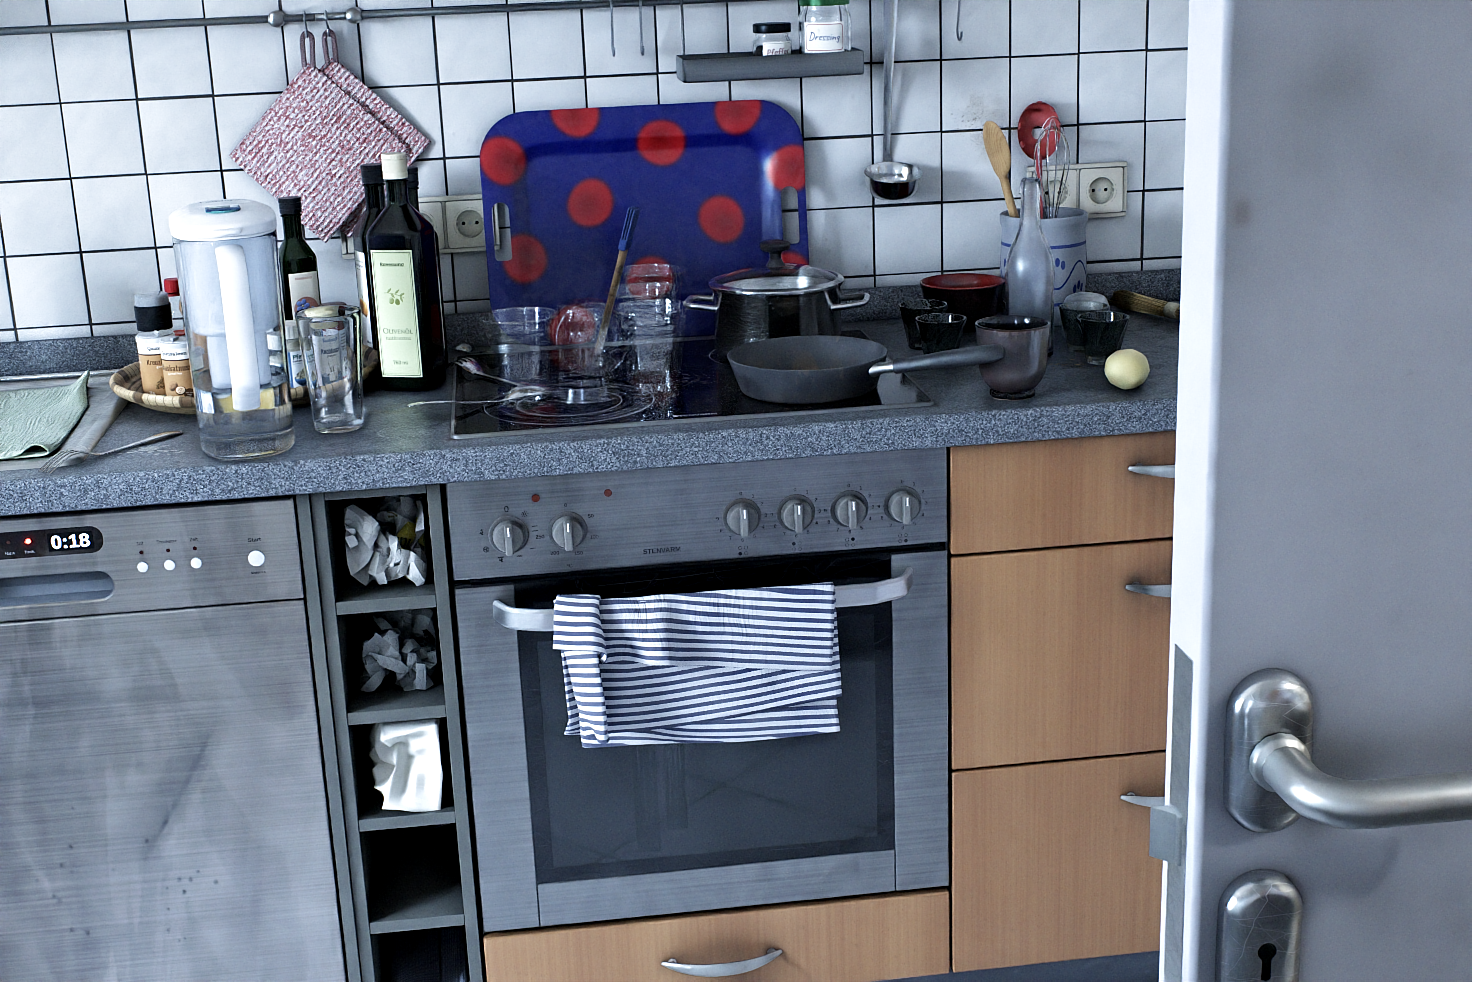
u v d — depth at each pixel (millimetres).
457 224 2635
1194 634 764
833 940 2381
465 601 2189
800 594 2182
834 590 2187
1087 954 2437
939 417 2187
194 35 2521
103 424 2276
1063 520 2262
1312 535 749
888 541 2239
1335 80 698
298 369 2343
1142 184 2753
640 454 2149
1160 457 2256
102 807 2202
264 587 2150
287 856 2250
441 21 2558
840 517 2206
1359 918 803
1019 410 2199
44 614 2125
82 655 2147
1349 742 778
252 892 2257
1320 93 698
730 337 2457
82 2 2490
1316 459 740
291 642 2176
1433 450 745
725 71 2501
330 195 2569
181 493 2091
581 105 2614
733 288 2433
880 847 2353
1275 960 789
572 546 2161
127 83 2525
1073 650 2312
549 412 2252
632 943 2344
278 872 2254
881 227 2719
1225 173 703
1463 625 769
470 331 2664
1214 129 704
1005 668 2307
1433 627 768
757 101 2630
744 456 2166
